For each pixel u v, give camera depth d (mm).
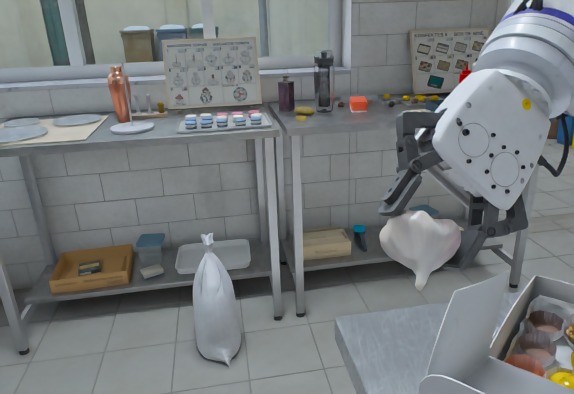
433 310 697
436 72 2379
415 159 398
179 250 2431
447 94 2436
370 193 2666
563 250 2715
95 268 2283
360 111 2069
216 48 2200
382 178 2646
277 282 2102
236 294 2388
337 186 2613
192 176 2441
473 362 414
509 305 703
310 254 2356
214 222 2557
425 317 682
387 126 1898
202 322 1847
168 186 2437
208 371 1877
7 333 2144
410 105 2171
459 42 2395
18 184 2297
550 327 581
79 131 1854
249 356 1952
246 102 2229
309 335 2068
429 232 381
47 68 2306
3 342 2085
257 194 2544
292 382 1808
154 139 1748
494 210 418
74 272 2290
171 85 2172
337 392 1754
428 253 383
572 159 4300
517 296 725
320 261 2352
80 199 2379
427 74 2372
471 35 2405
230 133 1792
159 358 1957
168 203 2471
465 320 358
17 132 1810
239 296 2374
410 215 390
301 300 2160
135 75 2390
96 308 2308
